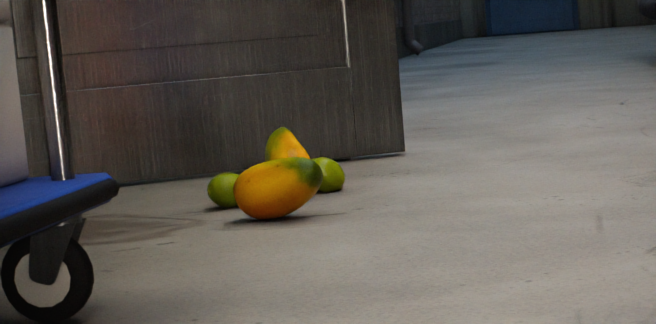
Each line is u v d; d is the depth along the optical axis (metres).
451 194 2.279
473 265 1.628
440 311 1.390
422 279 1.566
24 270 1.464
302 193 2.096
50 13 1.427
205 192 2.572
